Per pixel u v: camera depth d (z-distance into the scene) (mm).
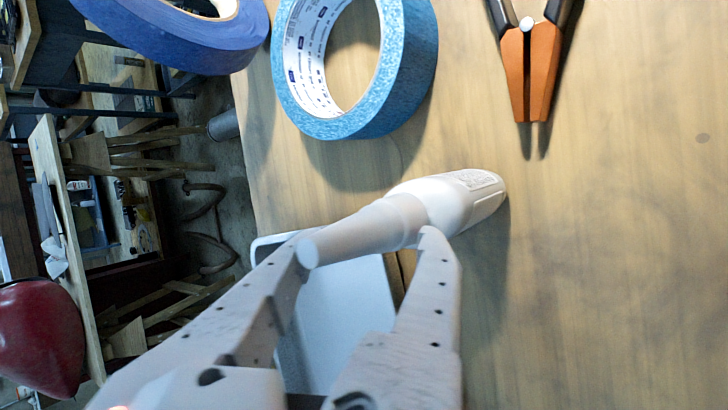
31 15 1118
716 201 128
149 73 2286
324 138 203
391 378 53
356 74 226
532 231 171
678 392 143
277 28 215
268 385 54
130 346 1734
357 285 239
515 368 187
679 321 140
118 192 2750
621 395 157
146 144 2263
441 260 98
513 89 150
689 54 127
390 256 204
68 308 1589
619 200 147
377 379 53
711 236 130
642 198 142
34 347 1478
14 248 1860
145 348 1783
